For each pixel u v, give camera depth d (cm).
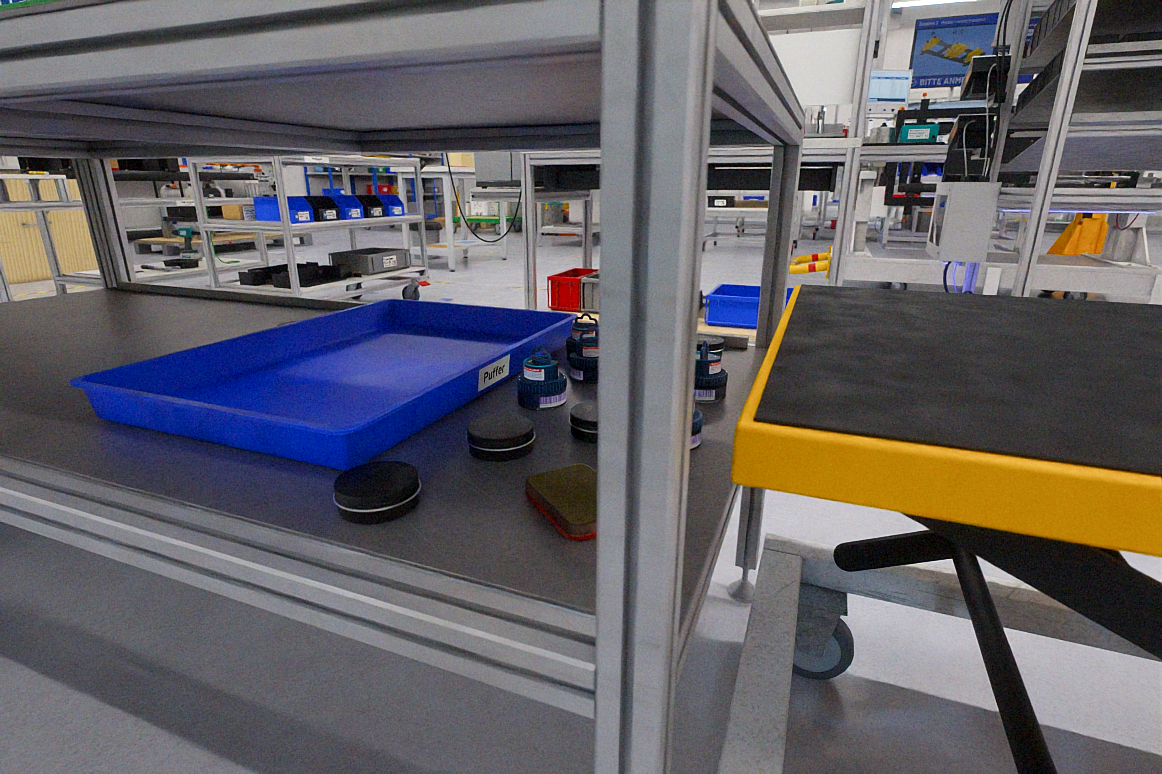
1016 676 58.7
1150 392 43.0
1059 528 32.7
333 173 1095.5
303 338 96.7
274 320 120.6
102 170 151.1
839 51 186.6
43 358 94.2
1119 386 44.3
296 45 30.0
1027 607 83.4
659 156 25.1
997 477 33.1
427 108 81.2
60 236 502.5
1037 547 40.6
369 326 110.4
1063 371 47.8
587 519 46.5
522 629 37.7
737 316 229.3
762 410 39.4
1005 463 32.9
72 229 509.8
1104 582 39.8
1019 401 41.2
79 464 58.8
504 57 28.7
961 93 253.2
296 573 43.1
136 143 140.8
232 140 93.6
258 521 49.0
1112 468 31.9
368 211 347.9
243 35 31.0
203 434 62.8
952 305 73.9
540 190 253.5
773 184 93.3
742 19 32.1
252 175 436.4
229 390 79.1
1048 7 230.3
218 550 45.7
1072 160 227.3
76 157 144.7
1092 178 251.9
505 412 72.4
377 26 28.1
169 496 52.8
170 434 65.8
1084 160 226.2
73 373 86.8
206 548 46.0
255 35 30.7
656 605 31.8
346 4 28.4
